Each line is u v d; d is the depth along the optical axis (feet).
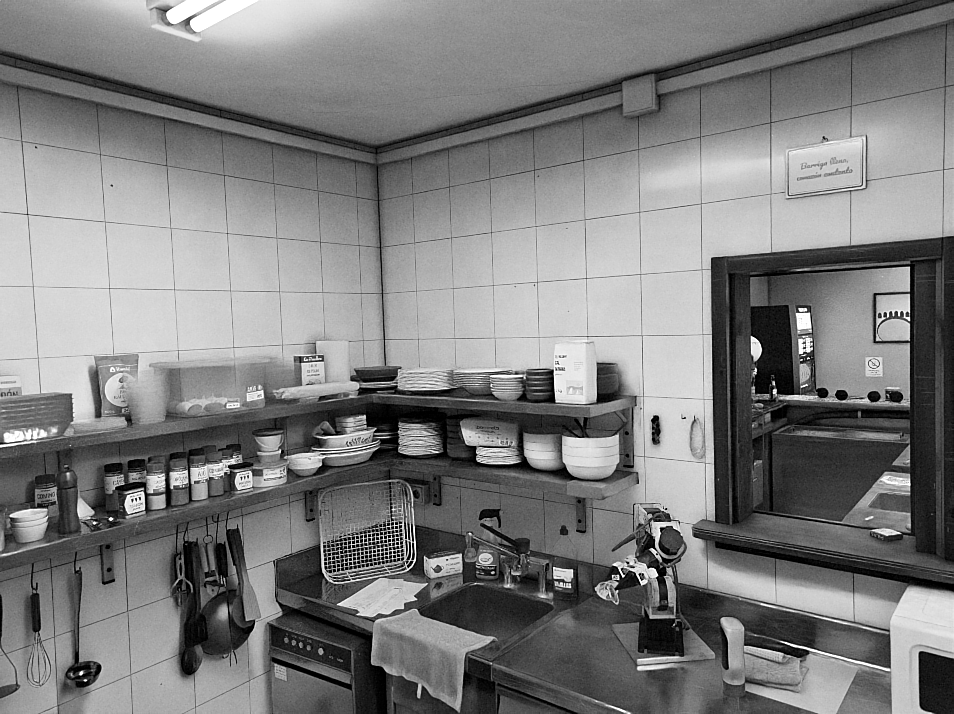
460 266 9.022
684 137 7.078
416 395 8.368
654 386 7.443
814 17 6.035
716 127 6.874
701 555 7.238
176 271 7.560
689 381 7.199
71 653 6.785
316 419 9.054
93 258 6.900
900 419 18.598
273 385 8.406
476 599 8.570
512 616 8.282
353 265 9.534
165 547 7.491
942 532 5.883
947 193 5.758
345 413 9.439
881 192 6.042
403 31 5.991
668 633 6.639
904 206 5.945
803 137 6.395
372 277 9.813
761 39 6.458
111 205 7.032
